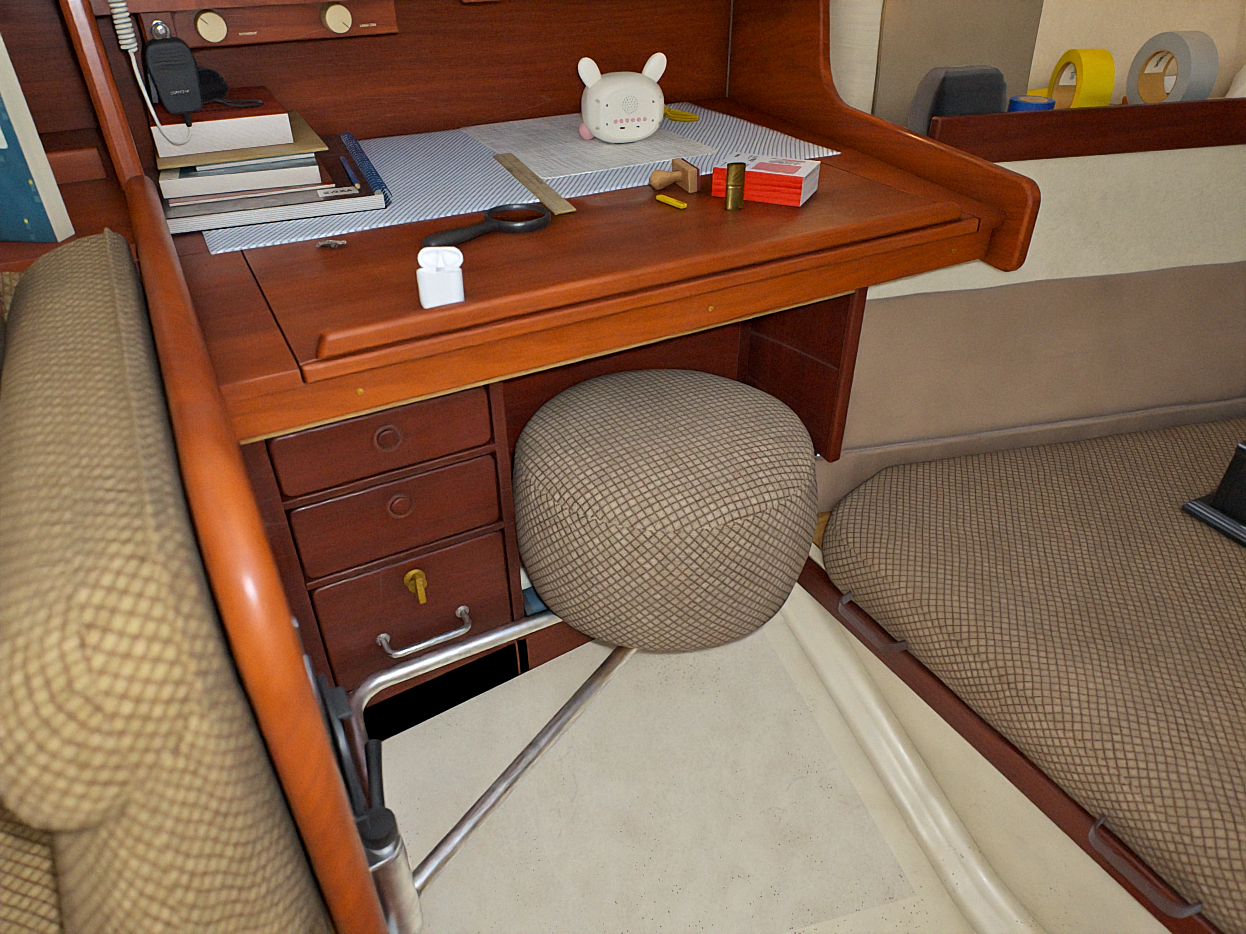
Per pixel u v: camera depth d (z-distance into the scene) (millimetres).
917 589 1045
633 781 1115
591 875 1052
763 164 1167
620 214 1116
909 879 1088
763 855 1085
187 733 498
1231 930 769
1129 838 843
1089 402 1342
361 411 848
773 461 957
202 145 1143
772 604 999
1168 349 1360
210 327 835
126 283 801
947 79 1222
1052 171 1299
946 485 1214
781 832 1101
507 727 1134
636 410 1032
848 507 1181
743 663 1214
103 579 481
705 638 976
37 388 666
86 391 644
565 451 972
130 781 478
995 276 1299
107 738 463
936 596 1031
